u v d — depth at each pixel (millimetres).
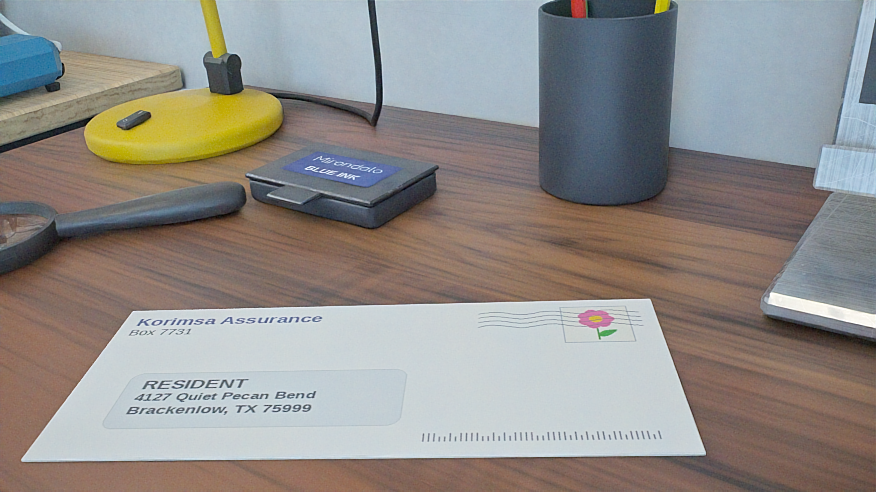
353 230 462
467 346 346
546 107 470
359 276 412
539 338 348
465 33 620
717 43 516
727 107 528
